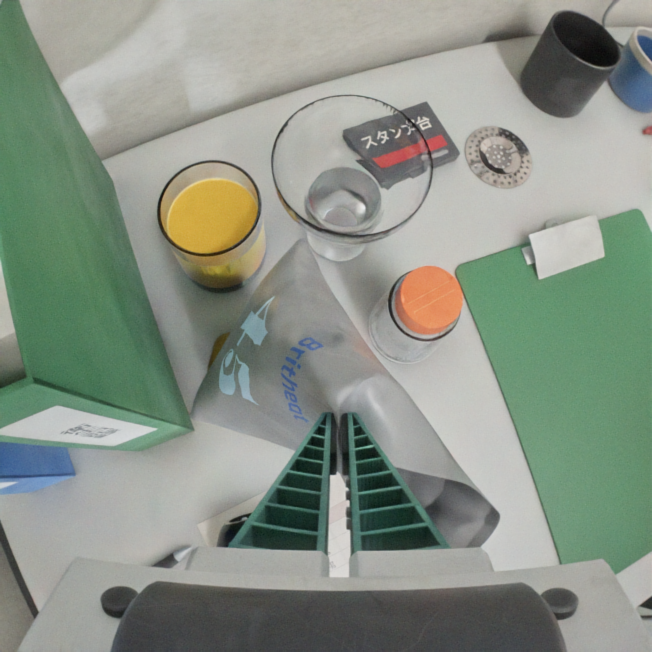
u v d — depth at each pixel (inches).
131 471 17.62
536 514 18.01
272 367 8.71
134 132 20.07
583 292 19.78
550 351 19.20
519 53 22.30
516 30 22.76
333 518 17.64
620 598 2.70
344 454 6.54
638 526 17.92
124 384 11.04
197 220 16.72
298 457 6.08
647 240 20.48
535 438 18.48
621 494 18.17
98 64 15.68
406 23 19.99
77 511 17.18
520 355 19.10
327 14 17.96
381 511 4.81
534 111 21.59
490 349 19.09
